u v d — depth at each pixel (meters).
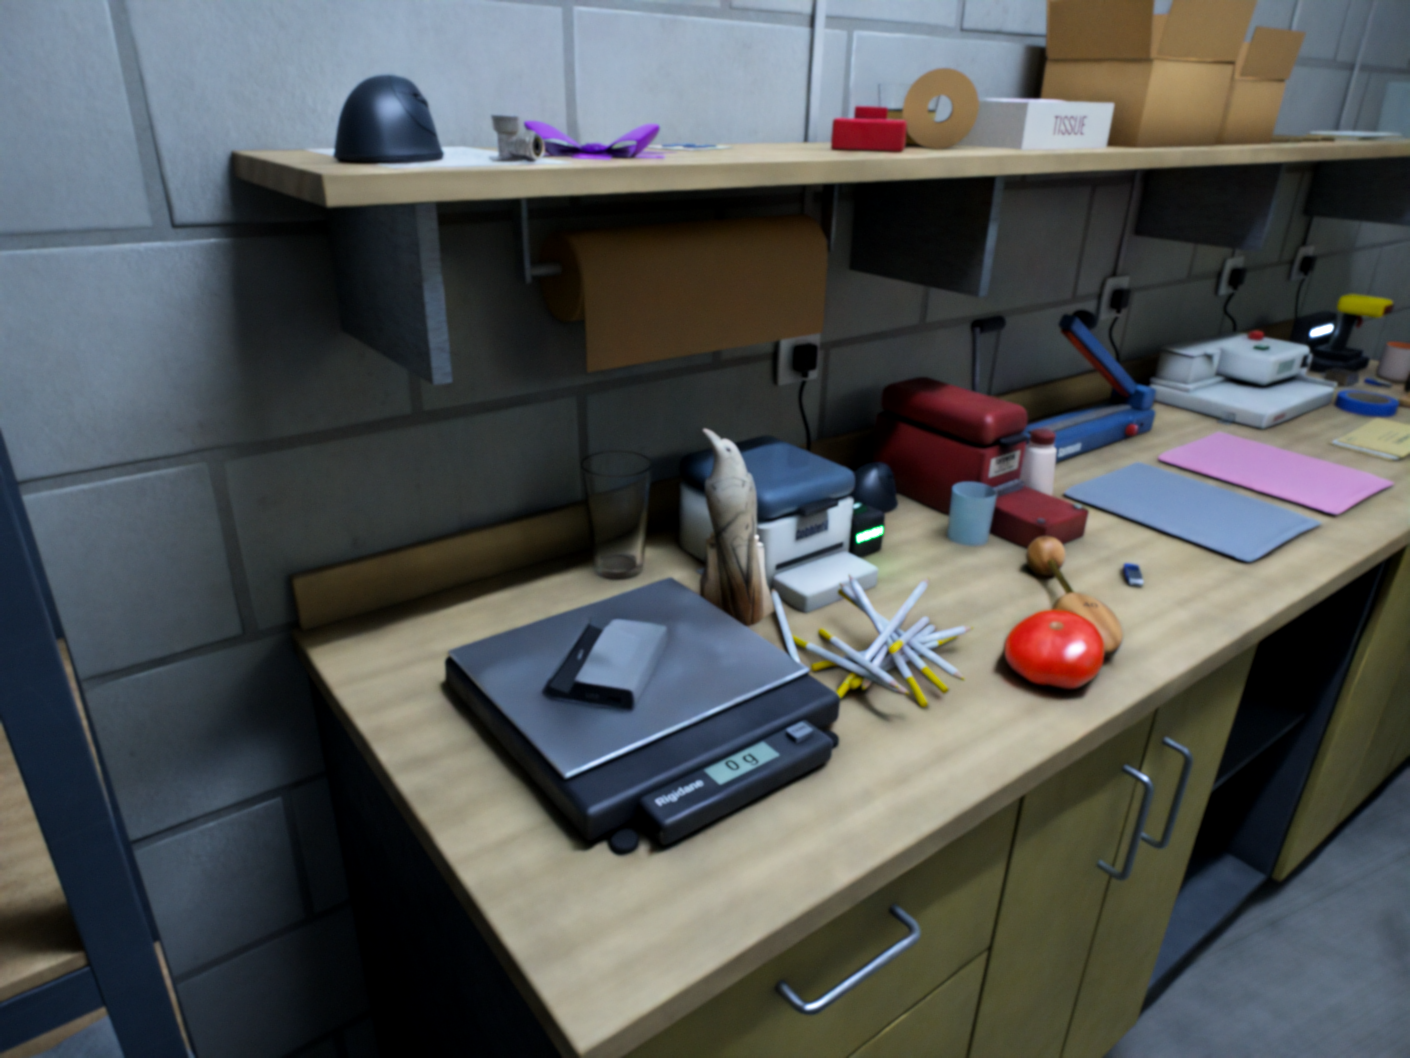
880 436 1.530
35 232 0.840
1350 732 1.775
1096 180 1.783
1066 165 1.251
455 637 1.104
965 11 1.424
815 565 1.233
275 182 0.809
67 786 0.558
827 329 1.485
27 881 0.653
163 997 0.646
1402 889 1.982
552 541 1.280
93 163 0.848
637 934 0.723
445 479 1.173
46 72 0.806
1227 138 1.580
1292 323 2.505
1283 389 2.006
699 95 1.198
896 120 1.123
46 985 0.593
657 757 0.851
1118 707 1.009
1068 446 1.678
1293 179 2.265
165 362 0.938
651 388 1.317
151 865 1.117
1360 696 1.721
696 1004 0.700
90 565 0.962
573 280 1.058
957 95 1.204
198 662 1.065
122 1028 0.636
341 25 0.928
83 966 0.606
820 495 1.208
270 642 1.109
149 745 1.064
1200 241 1.821
